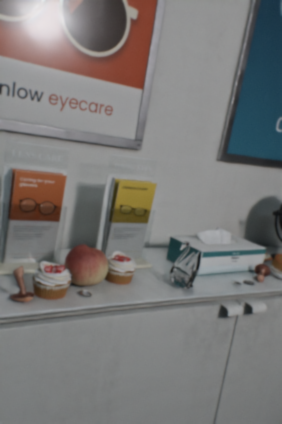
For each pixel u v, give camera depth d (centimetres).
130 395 81.8
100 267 77.3
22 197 79.6
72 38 88.6
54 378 71.7
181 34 102.6
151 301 78.5
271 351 101.8
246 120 119.1
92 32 90.4
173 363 85.7
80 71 91.2
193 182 116.5
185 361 87.4
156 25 97.1
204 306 86.2
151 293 81.6
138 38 96.1
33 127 88.6
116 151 101.7
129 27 94.4
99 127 96.7
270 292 99.1
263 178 130.2
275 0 113.2
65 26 87.3
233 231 129.7
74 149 96.0
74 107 92.5
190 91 108.2
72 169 97.0
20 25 83.0
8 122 85.9
